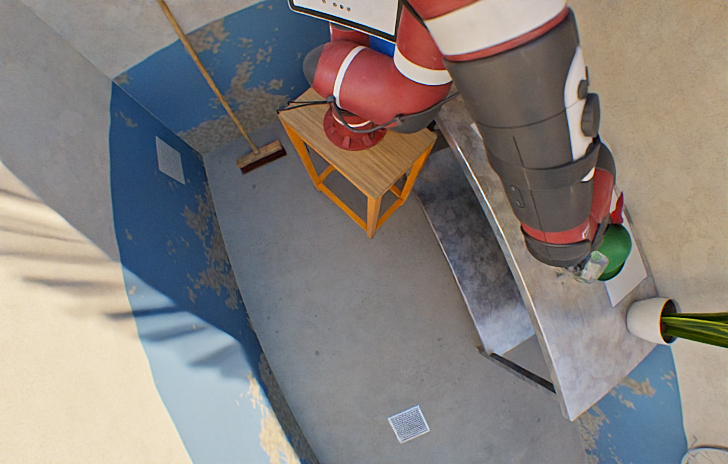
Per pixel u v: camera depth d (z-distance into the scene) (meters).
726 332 0.336
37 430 0.245
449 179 1.415
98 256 0.579
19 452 0.199
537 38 0.106
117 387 0.474
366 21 0.395
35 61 0.416
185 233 1.130
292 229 1.554
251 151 1.638
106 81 0.756
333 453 1.323
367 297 1.496
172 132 1.277
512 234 0.692
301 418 1.360
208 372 0.877
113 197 0.709
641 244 0.706
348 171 0.791
